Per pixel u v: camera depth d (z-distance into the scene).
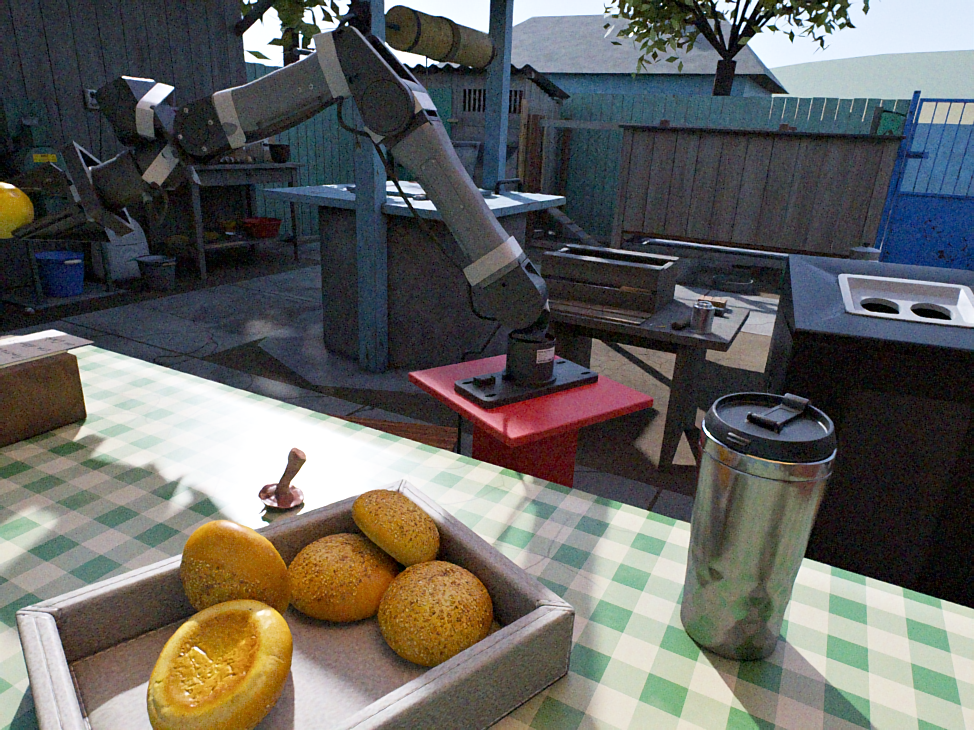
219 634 0.354
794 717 0.392
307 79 0.741
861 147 2.838
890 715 0.397
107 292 3.991
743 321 2.268
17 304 3.678
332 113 6.276
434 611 0.391
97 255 4.191
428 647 0.383
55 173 0.813
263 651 0.343
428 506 0.494
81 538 0.519
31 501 0.564
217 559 0.377
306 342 3.337
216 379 2.812
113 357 0.900
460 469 0.653
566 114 6.989
